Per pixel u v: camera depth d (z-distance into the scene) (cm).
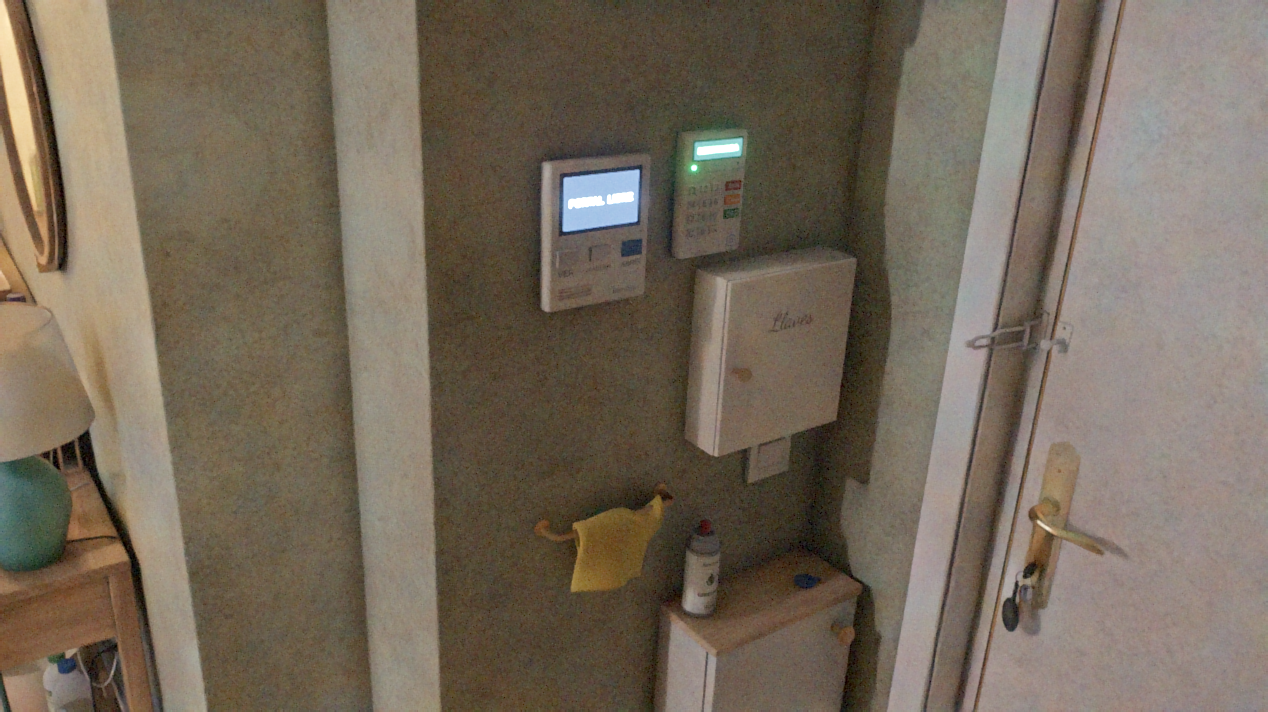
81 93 138.1
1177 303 127.7
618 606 157.4
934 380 151.3
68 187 164.7
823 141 149.4
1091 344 138.1
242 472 142.3
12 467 168.2
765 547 173.2
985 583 160.3
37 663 251.1
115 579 178.6
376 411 141.6
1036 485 149.3
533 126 121.6
